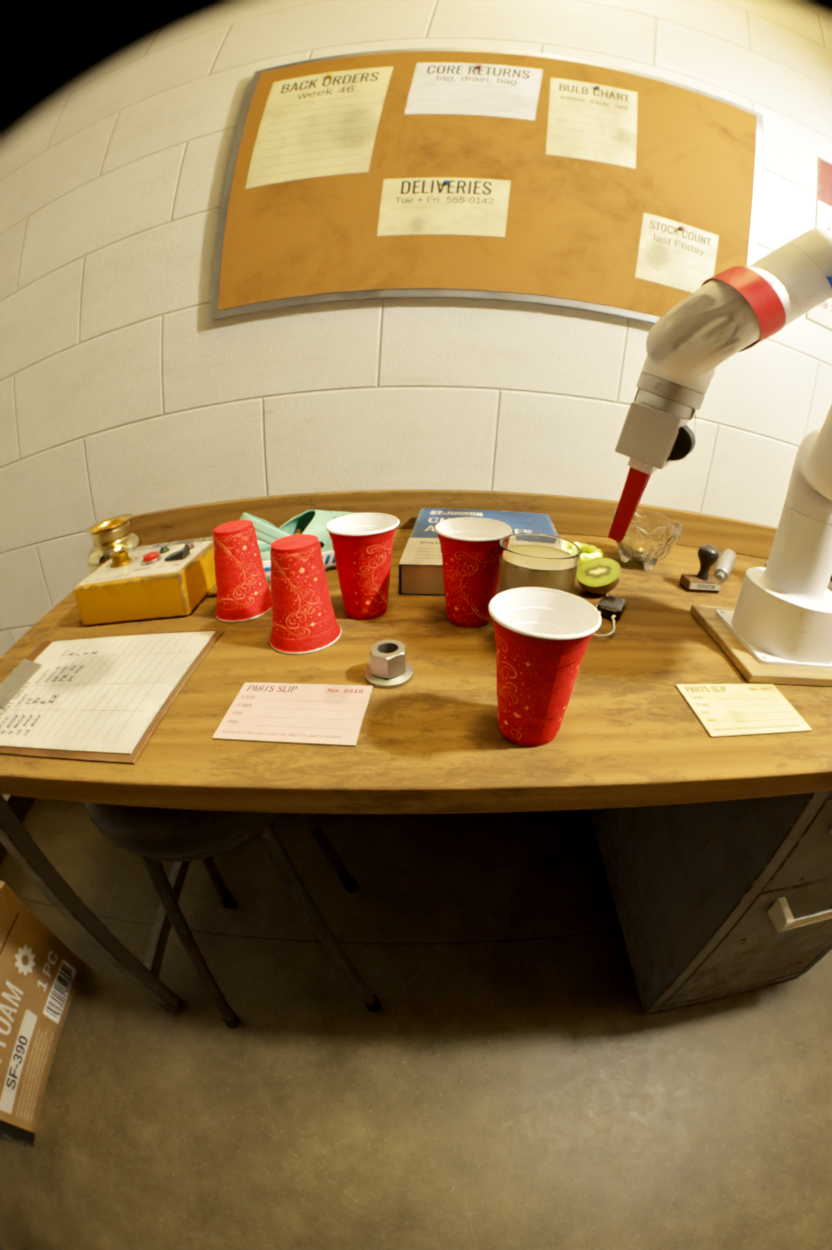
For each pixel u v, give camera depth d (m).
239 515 0.758
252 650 0.485
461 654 0.506
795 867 0.585
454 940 1.034
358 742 0.390
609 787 0.382
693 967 0.755
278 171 0.361
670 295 0.600
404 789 0.359
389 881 1.137
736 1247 0.480
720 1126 0.706
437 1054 0.822
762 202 0.461
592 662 0.517
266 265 0.487
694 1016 0.912
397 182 0.426
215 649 0.482
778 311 0.318
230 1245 0.410
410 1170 0.624
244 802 0.349
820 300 0.323
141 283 0.441
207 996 0.823
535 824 1.323
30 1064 0.493
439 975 0.963
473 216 0.489
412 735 0.402
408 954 0.993
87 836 1.063
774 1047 0.839
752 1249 0.469
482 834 1.280
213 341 0.566
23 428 0.527
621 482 0.845
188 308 0.509
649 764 0.400
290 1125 0.651
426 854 1.212
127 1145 0.500
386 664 0.438
